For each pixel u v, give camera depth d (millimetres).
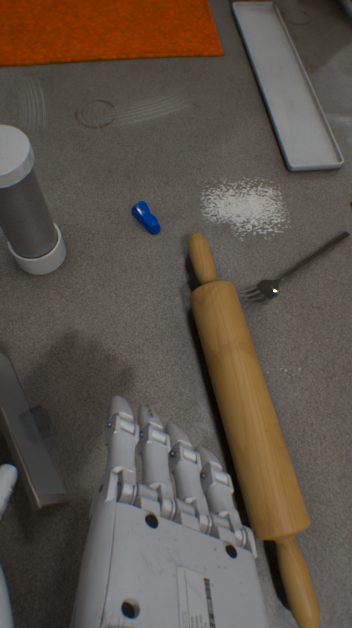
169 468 222
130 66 692
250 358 426
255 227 561
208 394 459
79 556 385
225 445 437
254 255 542
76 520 398
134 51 704
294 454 437
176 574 145
